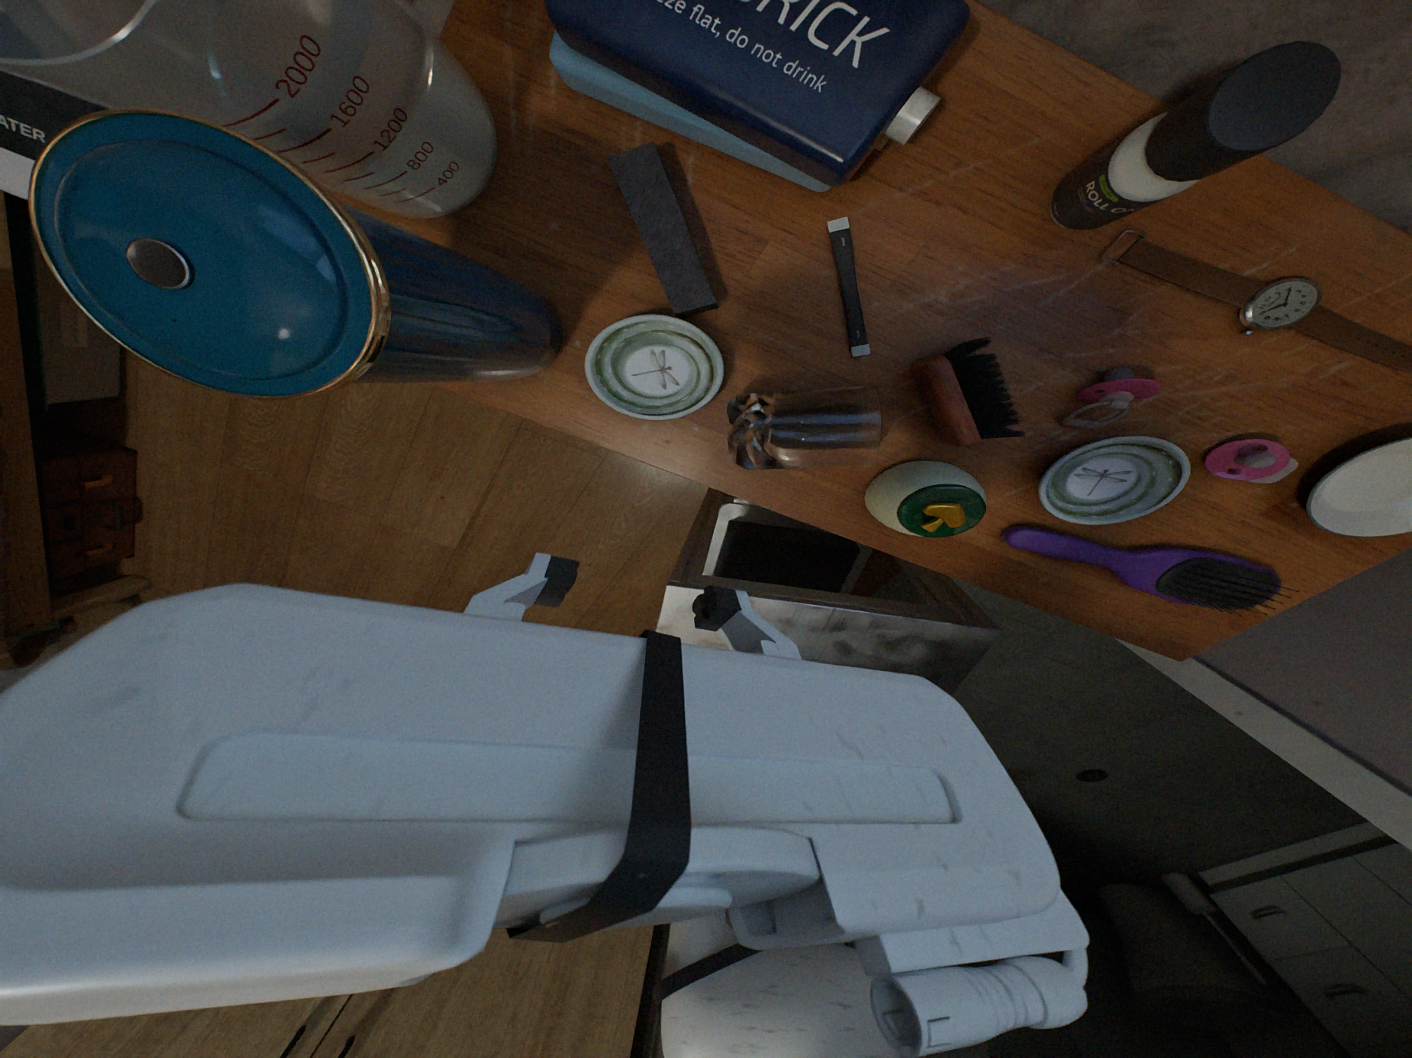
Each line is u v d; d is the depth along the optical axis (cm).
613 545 133.7
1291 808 169.1
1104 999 185.5
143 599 162.7
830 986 32.6
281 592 9.7
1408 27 19.8
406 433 120.7
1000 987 8.7
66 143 14.6
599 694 10.1
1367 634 49.4
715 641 63.6
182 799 6.3
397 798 7.3
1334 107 23.8
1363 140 23.8
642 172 27.0
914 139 27.1
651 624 148.6
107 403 123.4
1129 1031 177.4
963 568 42.0
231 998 5.7
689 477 39.6
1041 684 147.6
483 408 115.3
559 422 38.0
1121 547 39.6
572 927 7.6
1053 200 27.4
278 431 123.5
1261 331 30.6
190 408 122.1
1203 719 149.6
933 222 29.0
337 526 138.5
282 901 5.1
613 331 32.1
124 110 14.0
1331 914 159.4
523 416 38.0
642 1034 100.3
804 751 10.8
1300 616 54.9
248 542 144.8
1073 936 10.2
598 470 121.6
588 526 131.0
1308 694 50.2
